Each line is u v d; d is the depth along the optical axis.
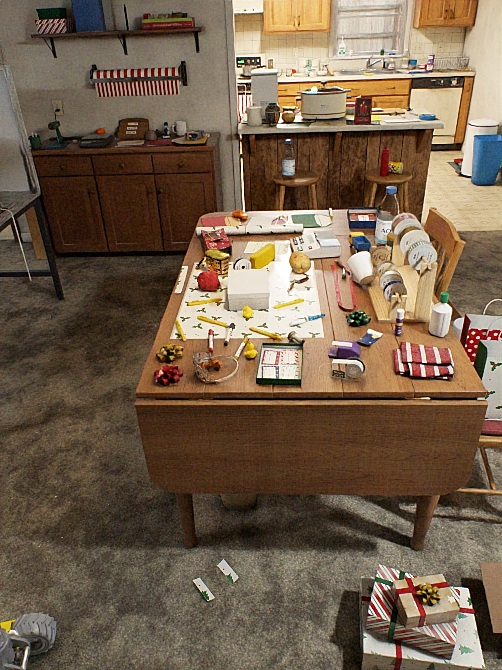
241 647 1.620
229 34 3.695
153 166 3.774
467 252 4.062
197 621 1.694
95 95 3.952
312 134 4.045
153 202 3.893
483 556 1.854
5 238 4.681
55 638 1.665
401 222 1.893
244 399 1.567
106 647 1.636
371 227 2.489
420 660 1.481
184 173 3.782
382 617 1.507
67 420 2.556
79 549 1.938
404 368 1.515
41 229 3.360
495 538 1.914
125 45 3.764
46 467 2.295
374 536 1.939
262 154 4.139
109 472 2.257
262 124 3.958
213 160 3.733
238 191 4.277
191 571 1.845
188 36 3.721
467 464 1.547
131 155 3.720
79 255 4.248
